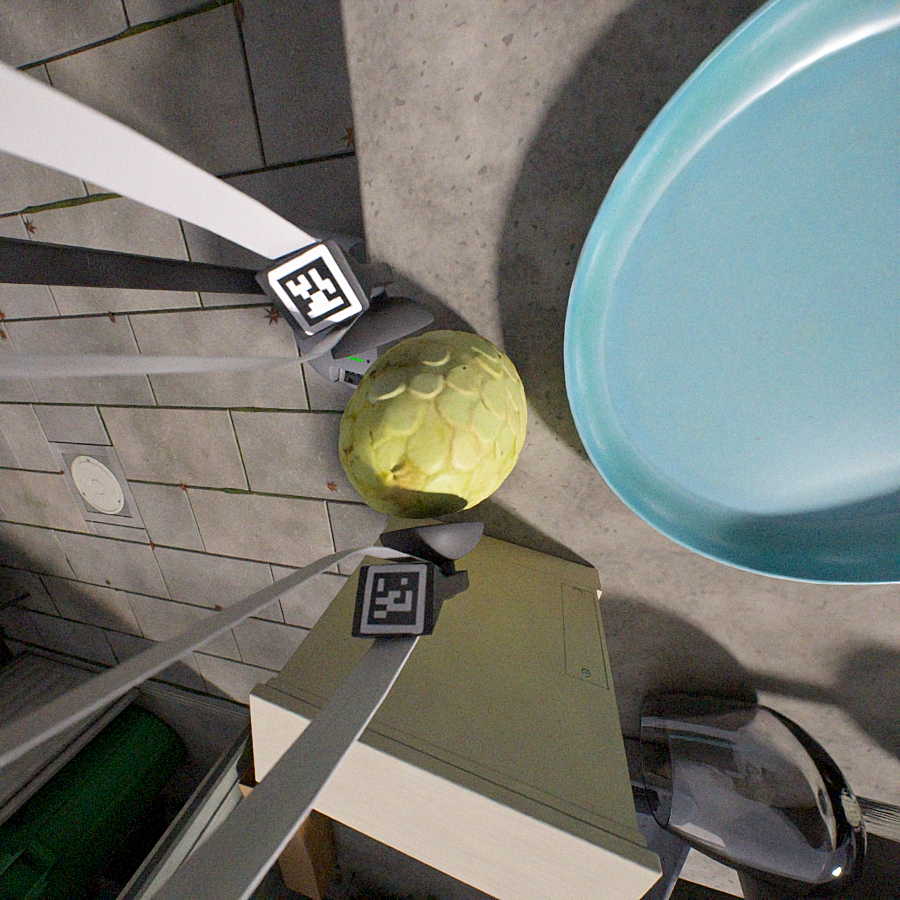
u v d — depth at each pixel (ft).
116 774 5.938
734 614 0.741
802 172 0.475
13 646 7.360
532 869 0.417
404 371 0.444
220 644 5.350
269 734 0.466
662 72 0.494
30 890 4.757
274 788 0.192
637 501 0.624
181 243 3.232
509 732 0.456
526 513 0.783
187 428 4.003
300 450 3.703
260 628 4.949
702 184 0.506
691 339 0.572
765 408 0.577
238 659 5.366
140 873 4.210
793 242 0.501
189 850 4.712
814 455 0.582
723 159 0.491
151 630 5.721
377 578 0.345
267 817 0.175
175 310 3.520
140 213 3.234
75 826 5.370
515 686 0.512
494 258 0.627
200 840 4.837
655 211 0.529
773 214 0.496
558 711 0.490
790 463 0.595
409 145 0.601
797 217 0.491
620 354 0.607
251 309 3.283
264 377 3.505
